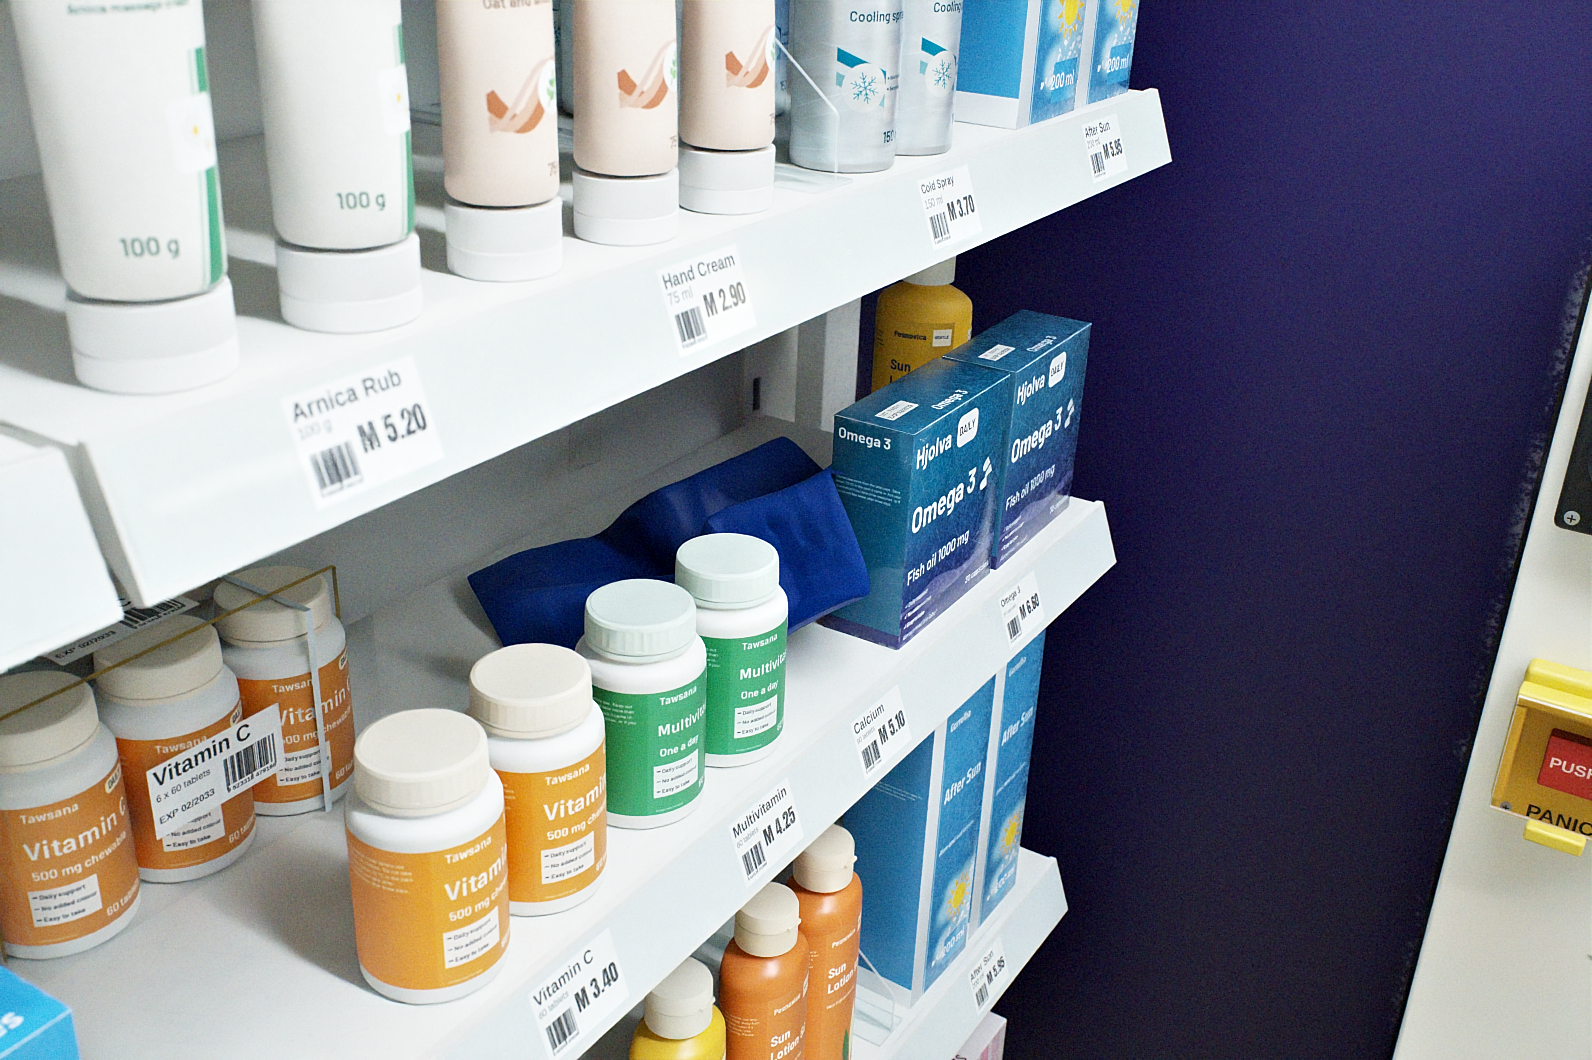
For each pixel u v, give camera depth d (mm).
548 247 490
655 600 636
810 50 633
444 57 460
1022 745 997
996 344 876
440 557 850
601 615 623
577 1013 581
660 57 513
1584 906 836
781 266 571
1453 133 928
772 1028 787
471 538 868
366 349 418
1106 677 1186
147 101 363
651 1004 721
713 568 665
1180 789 1183
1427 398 988
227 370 398
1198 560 1111
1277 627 1096
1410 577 1032
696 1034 726
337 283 428
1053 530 936
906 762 883
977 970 990
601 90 509
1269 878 1167
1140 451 1108
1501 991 878
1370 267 980
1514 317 944
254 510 387
